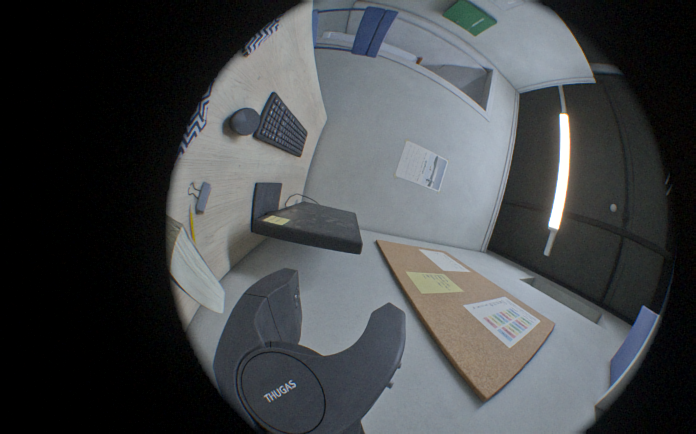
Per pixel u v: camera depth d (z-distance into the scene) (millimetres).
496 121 1379
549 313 532
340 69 626
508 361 237
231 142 106
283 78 152
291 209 403
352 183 981
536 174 1973
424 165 1176
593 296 954
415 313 389
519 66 918
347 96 752
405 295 465
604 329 322
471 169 1394
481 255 1564
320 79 596
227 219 164
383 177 1067
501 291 664
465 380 196
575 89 925
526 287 872
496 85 1237
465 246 1631
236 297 144
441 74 1543
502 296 607
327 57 518
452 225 1469
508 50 741
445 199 1354
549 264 1641
